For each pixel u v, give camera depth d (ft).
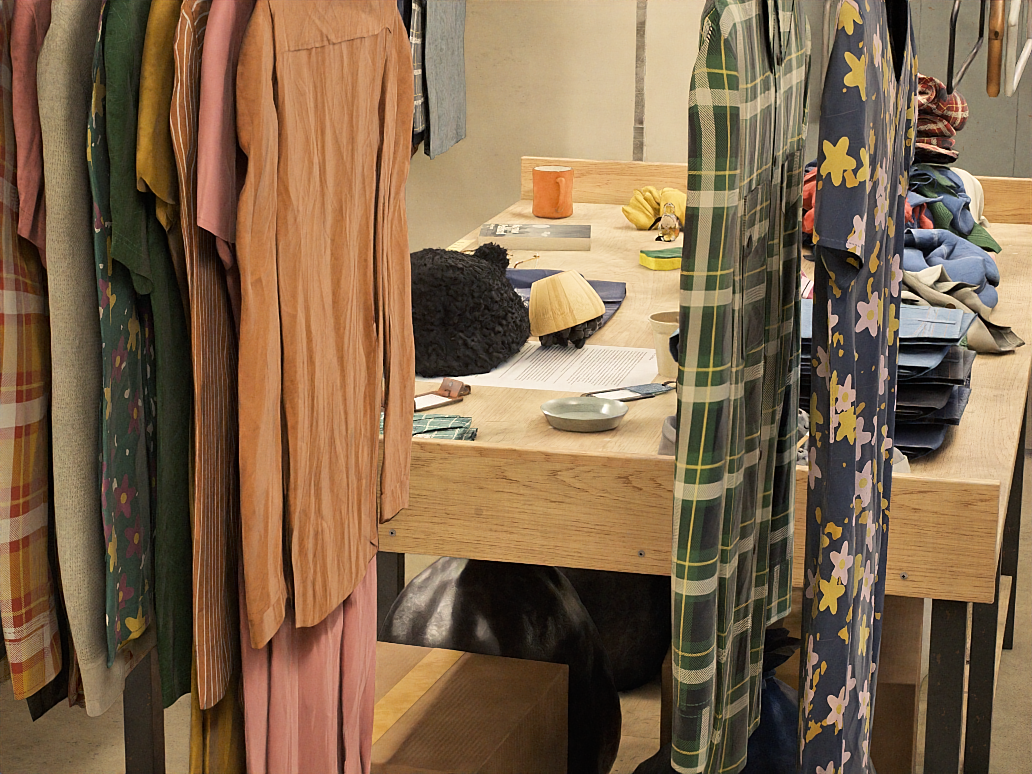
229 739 7.165
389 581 13.157
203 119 6.230
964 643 8.814
